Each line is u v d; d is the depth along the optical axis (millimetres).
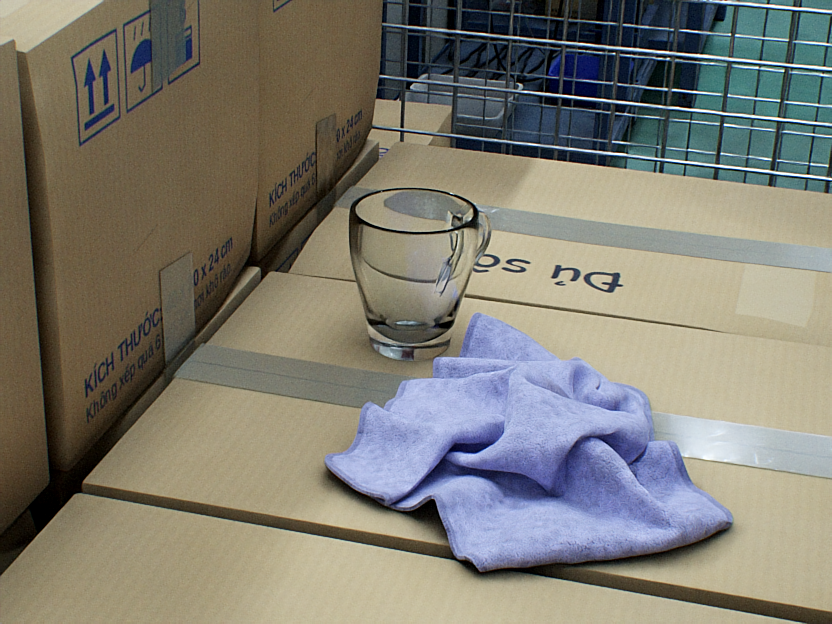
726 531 778
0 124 690
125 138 816
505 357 923
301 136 1124
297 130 1113
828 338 1012
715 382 931
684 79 3555
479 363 895
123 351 852
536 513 766
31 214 746
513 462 784
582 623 704
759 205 1219
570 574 747
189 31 883
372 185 1228
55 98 738
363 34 1240
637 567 745
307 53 1111
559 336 983
